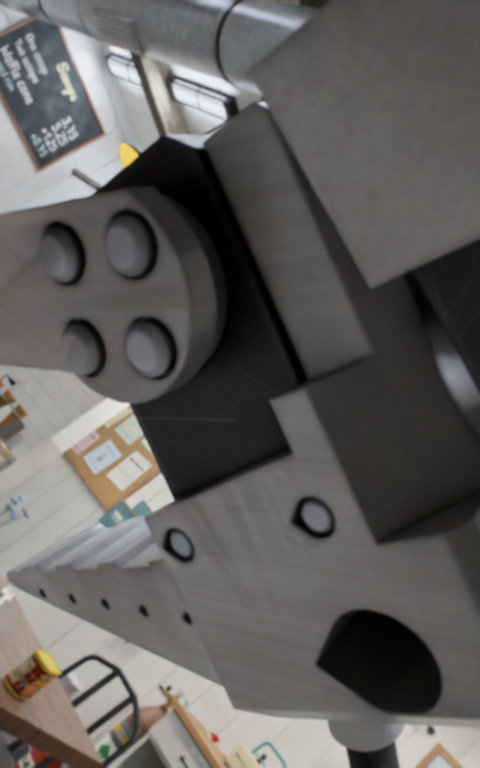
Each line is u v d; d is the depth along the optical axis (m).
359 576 0.062
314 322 0.062
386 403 0.060
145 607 0.097
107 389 0.069
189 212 0.064
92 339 0.067
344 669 0.070
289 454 0.063
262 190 0.060
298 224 0.059
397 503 0.060
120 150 3.129
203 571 0.075
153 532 0.078
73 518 4.199
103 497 4.239
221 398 0.070
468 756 2.841
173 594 0.091
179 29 2.605
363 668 0.070
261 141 0.059
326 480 0.061
